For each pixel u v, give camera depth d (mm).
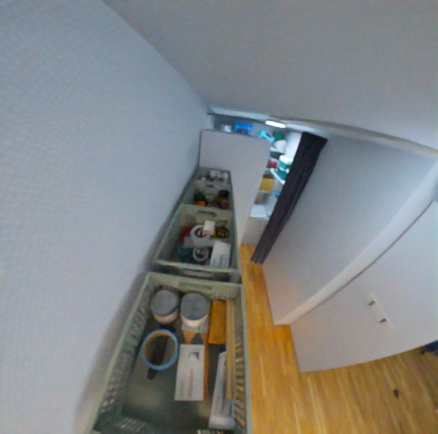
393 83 159
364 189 919
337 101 365
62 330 140
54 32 74
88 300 193
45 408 89
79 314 173
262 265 2810
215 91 649
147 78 258
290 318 1779
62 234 146
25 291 100
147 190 378
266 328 1883
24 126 84
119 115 211
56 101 106
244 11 123
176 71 394
